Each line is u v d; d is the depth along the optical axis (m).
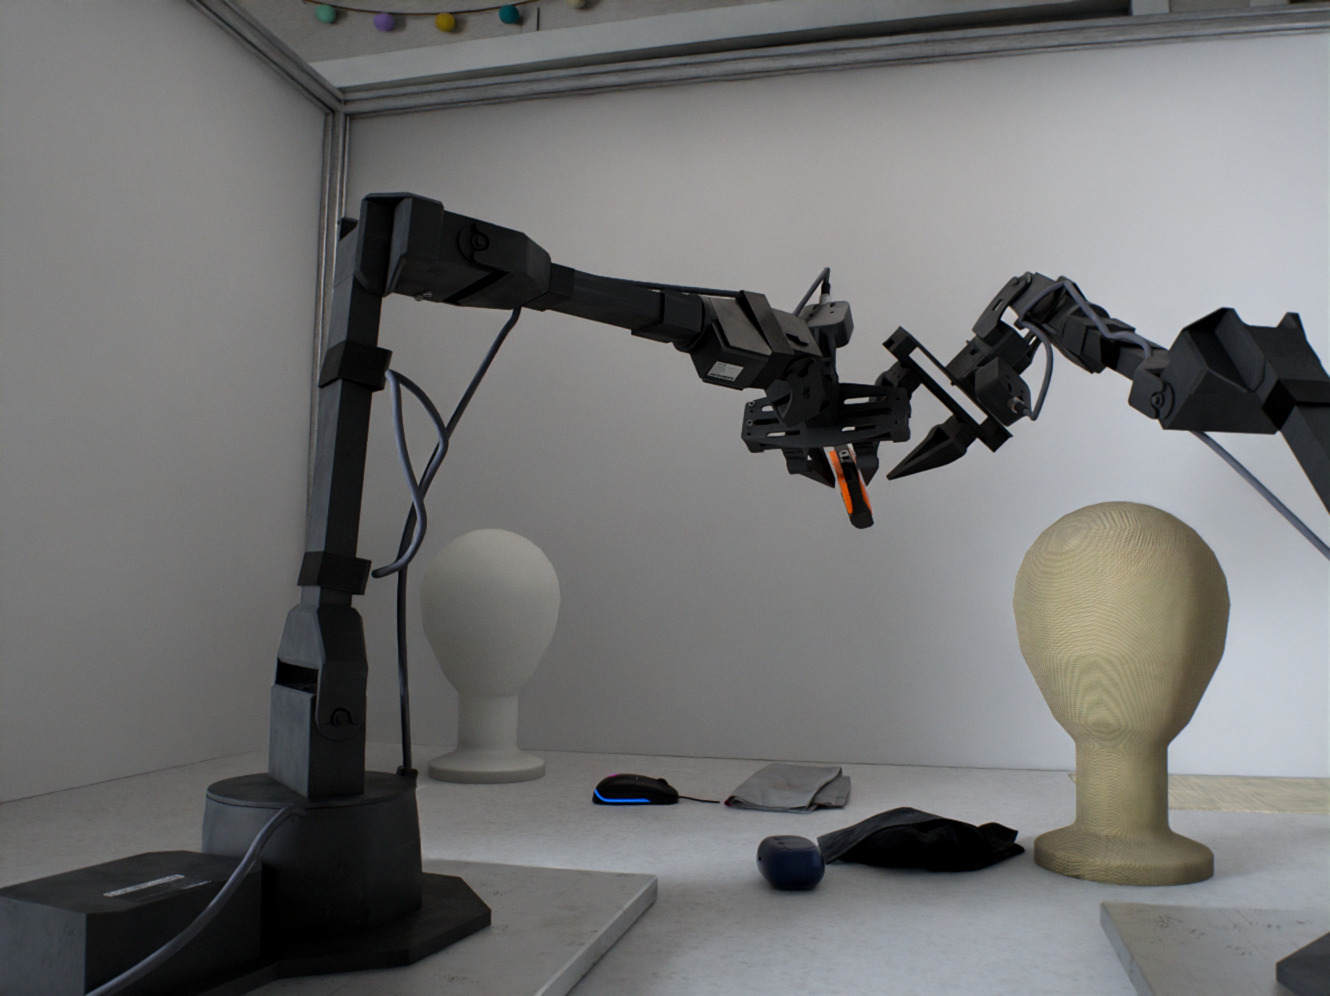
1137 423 1.417
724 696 1.509
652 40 1.934
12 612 1.100
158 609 1.320
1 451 1.089
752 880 0.841
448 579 1.283
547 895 0.727
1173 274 1.423
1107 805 0.867
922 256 1.500
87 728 1.200
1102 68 1.467
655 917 0.739
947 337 1.483
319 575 0.656
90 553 1.210
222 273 1.449
